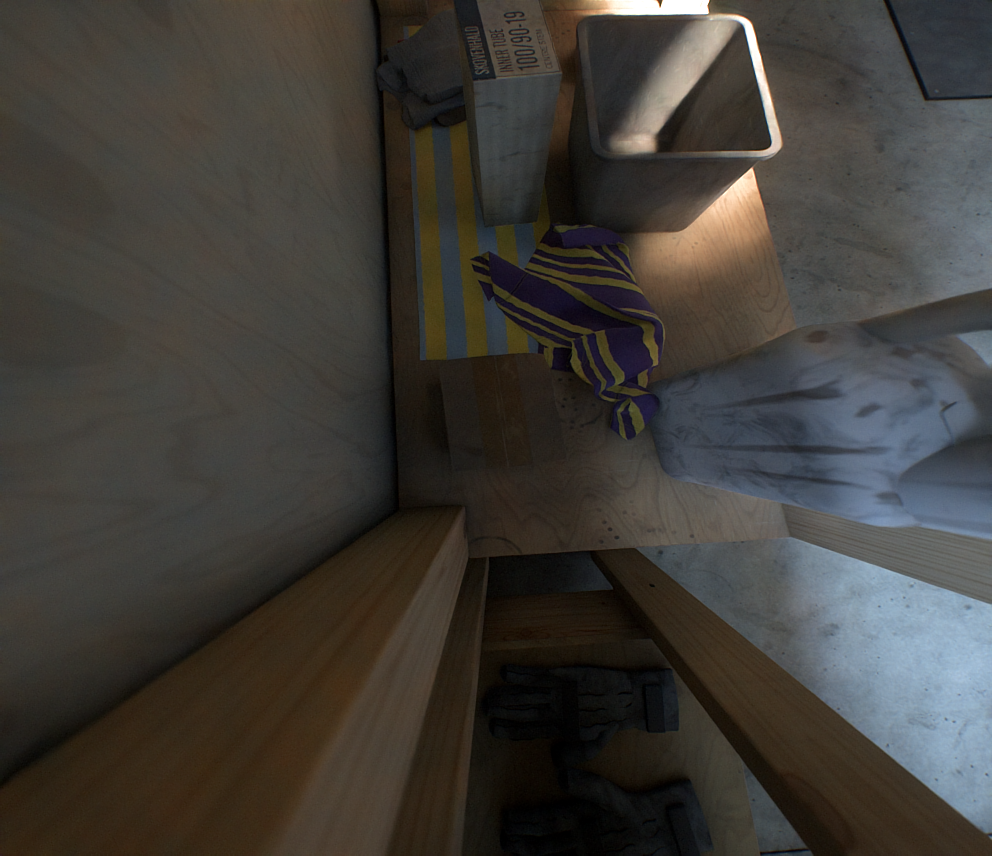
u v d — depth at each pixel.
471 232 0.362
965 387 0.130
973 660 0.478
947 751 0.457
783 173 0.631
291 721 0.073
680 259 0.359
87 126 0.094
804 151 0.640
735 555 0.502
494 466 0.233
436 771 0.169
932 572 0.205
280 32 0.200
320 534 0.190
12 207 0.078
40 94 0.085
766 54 0.685
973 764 0.454
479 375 0.246
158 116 0.116
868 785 0.151
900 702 0.467
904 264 0.597
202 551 0.117
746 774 0.449
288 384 0.174
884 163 0.637
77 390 0.086
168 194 0.117
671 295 0.351
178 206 0.121
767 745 0.173
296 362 0.183
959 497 0.115
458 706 0.210
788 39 0.693
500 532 0.305
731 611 0.487
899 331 0.138
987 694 0.470
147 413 0.103
